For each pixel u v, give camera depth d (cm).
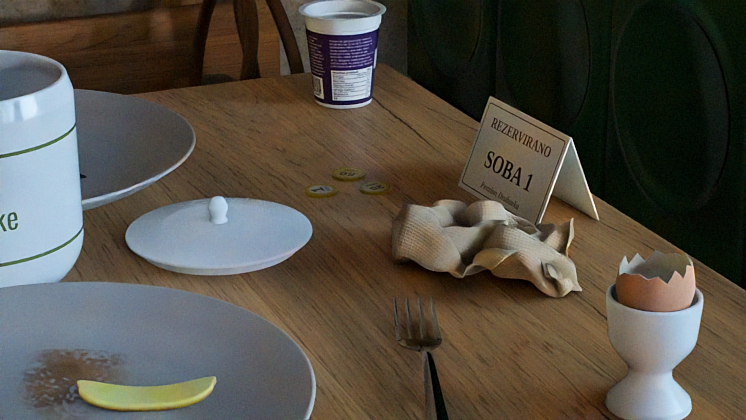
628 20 144.5
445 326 94.8
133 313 92.7
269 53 179.2
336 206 112.5
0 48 167.8
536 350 91.9
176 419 83.0
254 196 114.3
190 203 109.8
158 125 122.9
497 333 93.9
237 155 122.2
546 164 108.0
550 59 161.4
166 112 123.8
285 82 139.2
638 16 143.1
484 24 170.7
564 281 96.8
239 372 86.8
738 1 129.4
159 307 92.7
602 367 89.9
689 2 135.5
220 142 125.0
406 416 84.9
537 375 89.0
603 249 105.2
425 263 97.4
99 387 84.8
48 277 95.6
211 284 100.5
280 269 102.5
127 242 104.3
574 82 157.0
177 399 83.9
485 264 97.3
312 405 80.6
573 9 155.1
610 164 151.4
